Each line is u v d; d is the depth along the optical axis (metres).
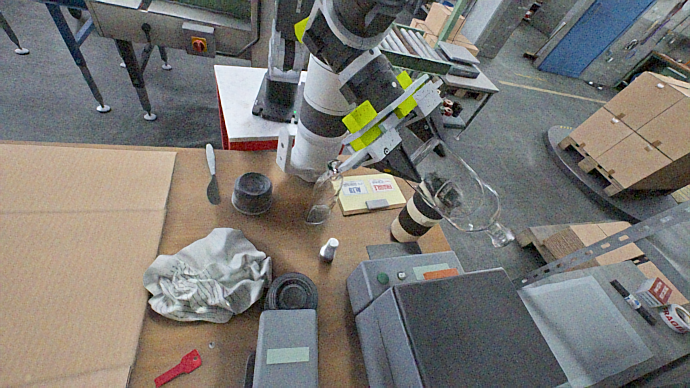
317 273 0.500
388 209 0.648
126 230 0.444
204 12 1.398
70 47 1.366
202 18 1.352
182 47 1.409
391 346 0.340
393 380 0.338
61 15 1.271
